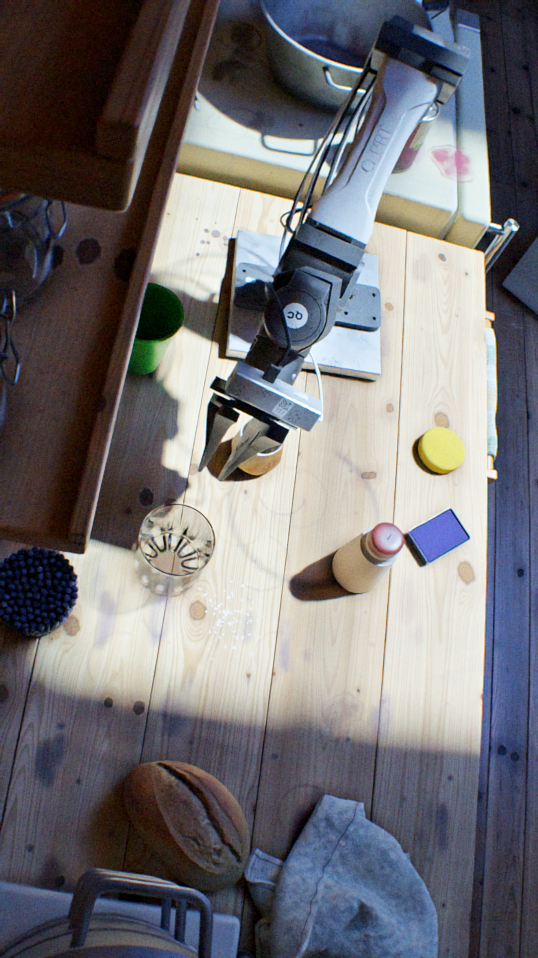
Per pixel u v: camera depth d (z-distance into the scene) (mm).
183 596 955
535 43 2919
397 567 1027
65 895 745
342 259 838
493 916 1640
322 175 1203
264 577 985
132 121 186
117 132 187
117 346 474
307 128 1235
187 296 1121
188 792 799
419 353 1166
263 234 1170
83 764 857
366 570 947
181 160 1206
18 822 819
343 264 843
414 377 1148
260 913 829
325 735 924
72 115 199
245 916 828
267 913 823
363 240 836
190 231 1168
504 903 1656
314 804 891
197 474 1020
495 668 1870
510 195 2518
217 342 1102
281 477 1042
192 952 556
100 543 959
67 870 810
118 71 192
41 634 886
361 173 817
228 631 950
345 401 1107
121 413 1031
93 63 208
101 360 482
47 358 475
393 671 972
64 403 466
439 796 922
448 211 1233
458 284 1236
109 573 947
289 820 878
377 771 920
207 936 498
